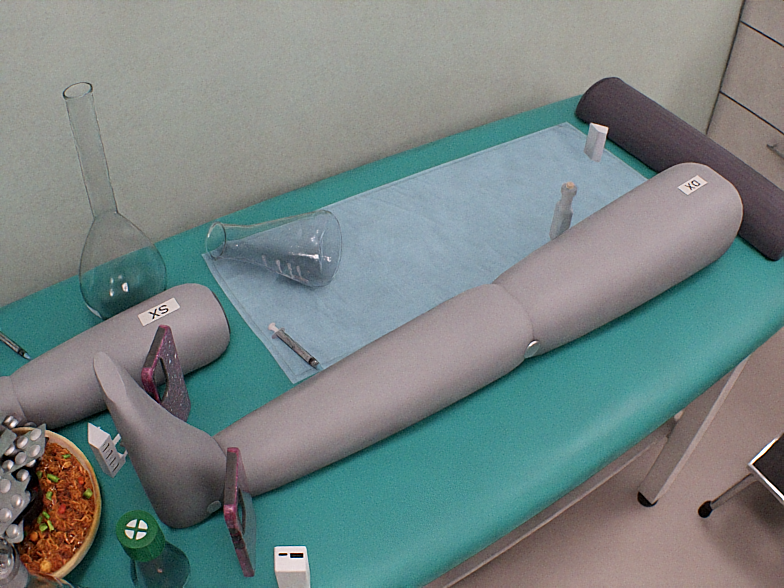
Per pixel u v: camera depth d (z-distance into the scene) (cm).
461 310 86.4
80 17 91.4
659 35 173.9
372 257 107.0
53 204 107.9
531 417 88.3
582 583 142.3
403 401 80.2
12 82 90.9
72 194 109.1
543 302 88.1
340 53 123.5
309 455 76.6
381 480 81.2
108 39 96.4
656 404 91.2
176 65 106.3
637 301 96.2
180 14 101.0
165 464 62.2
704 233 97.6
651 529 151.5
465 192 119.1
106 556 71.5
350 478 81.2
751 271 109.5
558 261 91.9
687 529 151.3
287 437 75.5
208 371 90.9
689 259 97.7
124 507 76.2
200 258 105.5
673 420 142.3
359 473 81.7
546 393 90.9
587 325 92.6
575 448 85.6
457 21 133.8
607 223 96.2
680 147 122.6
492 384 91.6
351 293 101.7
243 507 66.7
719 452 166.4
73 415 80.6
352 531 76.4
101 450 74.9
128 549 62.4
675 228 95.8
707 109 213.4
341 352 94.1
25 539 65.5
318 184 119.7
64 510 68.4
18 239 107.4
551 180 122.9
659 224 95.7
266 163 129.7
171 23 101.1
